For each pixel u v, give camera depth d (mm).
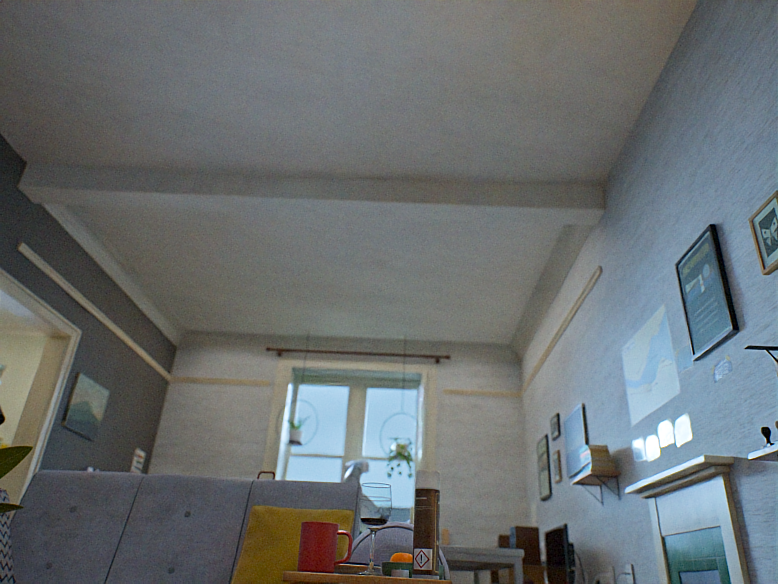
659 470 2781
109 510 2297
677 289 2664
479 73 3013
